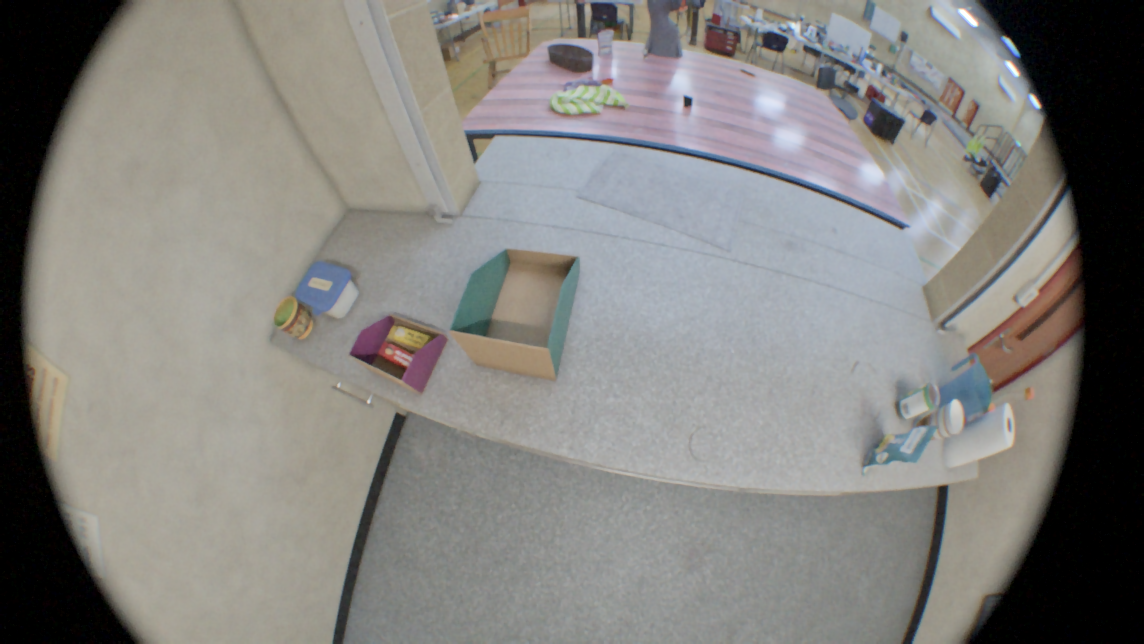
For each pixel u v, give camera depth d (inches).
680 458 20.11
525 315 26.39
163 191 12.02
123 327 9.81
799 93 49.42
